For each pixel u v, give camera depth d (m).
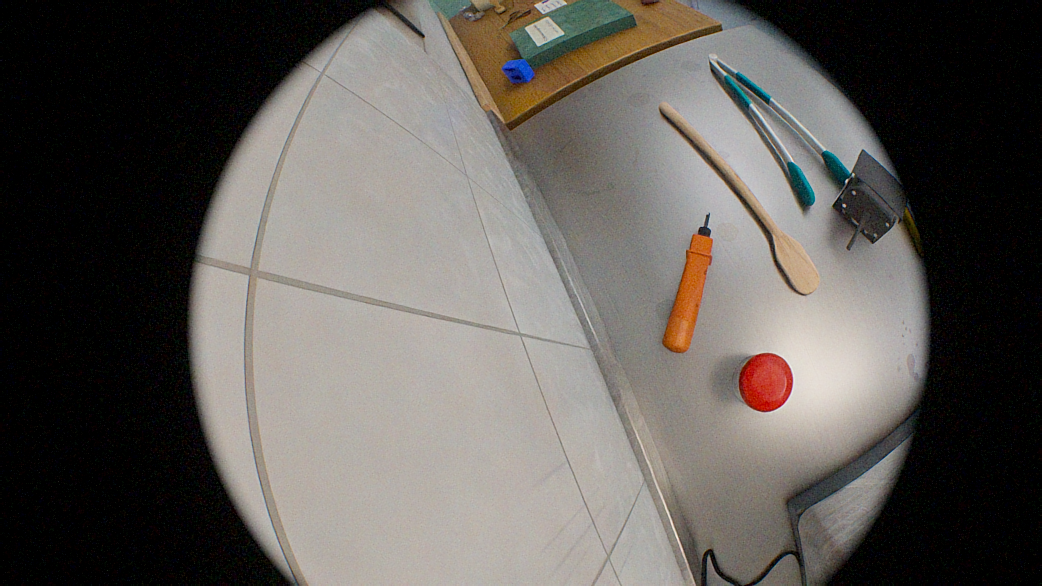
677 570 0.241
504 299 0.194
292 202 0.073
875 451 0.210
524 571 0.093
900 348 0.224
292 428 0.052
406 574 0.057
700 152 0.369
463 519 0.086
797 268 0.294
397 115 0.164
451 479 0.091
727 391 0.325
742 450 0.306
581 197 0.436
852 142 0.262
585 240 0.424
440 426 0.099
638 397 0.367
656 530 0.243
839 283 0.276
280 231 0.066
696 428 0.333
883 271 0.244
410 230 0.133
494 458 0.116
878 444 0.216
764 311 0.317
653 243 0.384
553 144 0.472
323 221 0.085
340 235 0.091
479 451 0.110
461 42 0.709
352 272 0.091
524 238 0.297
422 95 0.223
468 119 0.329
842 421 0.255
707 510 0.309
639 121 0.413
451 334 0.130
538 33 0.506
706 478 0.318
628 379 0.376
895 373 0.225
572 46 0.485
